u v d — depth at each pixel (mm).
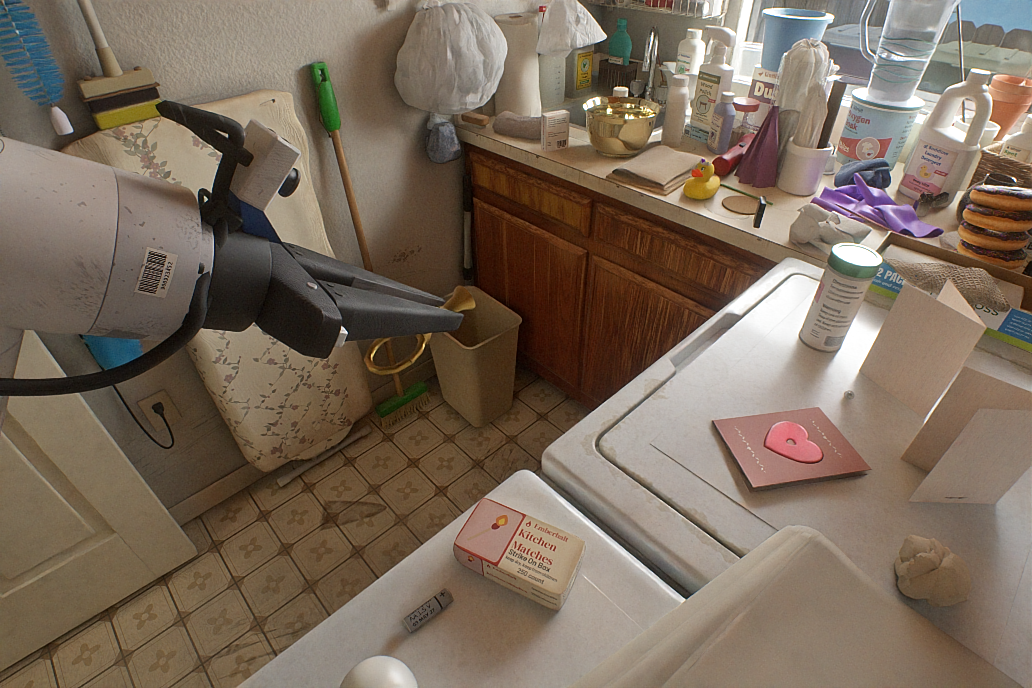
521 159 1467
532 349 1876
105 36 970
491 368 1732
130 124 1021
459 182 1750
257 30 1146
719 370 760
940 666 440
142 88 1004
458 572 536
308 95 1290
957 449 525
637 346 1477
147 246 224
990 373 742
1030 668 447
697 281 1231
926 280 827
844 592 488
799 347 794
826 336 767
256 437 1508
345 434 1751
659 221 1254
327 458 1793
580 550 516
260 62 1181
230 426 1505
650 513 586
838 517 573
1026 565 522
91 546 1282
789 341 805
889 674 436
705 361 775
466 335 1961
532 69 1539
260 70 1189
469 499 1664
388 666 377
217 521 1609
